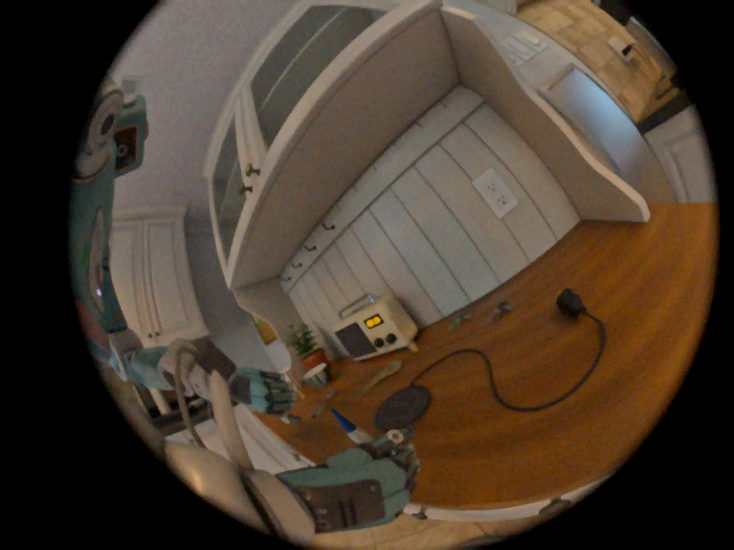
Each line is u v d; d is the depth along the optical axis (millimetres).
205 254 1189
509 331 229
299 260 714
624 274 100
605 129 214
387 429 152
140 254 436
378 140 470
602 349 70
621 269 110
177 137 532
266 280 762
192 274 982
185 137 588
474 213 435
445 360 275
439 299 488
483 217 426
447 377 223
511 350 186
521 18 257
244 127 427
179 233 821
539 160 348
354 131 390
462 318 391
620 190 134
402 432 75
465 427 111
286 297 796
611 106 182
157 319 403
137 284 346
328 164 435
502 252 410
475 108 393
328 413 257
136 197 418
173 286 623
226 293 1198
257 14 324
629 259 103
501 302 335
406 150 483
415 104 414
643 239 88
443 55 292
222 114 567
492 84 291
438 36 237
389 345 432
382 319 433
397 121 441
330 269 656
